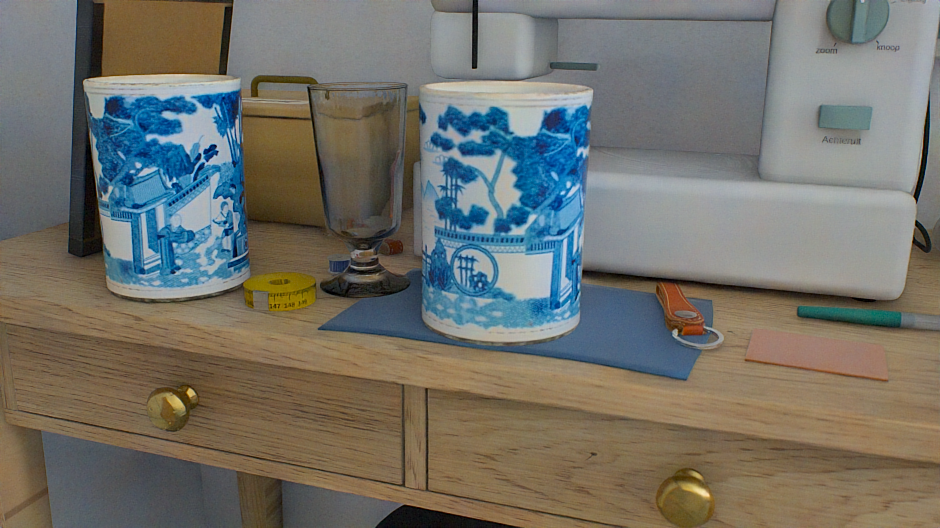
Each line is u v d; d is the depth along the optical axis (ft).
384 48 3.378
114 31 2.248
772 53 2.018
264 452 2.067
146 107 1.886
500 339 1.743
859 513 1.630
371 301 2.026
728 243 2.089
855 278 2.012
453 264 1.736
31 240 2.578
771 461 1.661
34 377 2.260
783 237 2.043
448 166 1.686
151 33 2.377
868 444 1.468
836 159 2.005
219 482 4.240
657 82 3.073
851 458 1.609
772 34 2.020
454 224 1.711
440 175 1.707
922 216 2.899
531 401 1.659
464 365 1.687
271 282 2.047
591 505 1.814
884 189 1.989
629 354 1.714
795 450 1.640
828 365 1.661
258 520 3.827
